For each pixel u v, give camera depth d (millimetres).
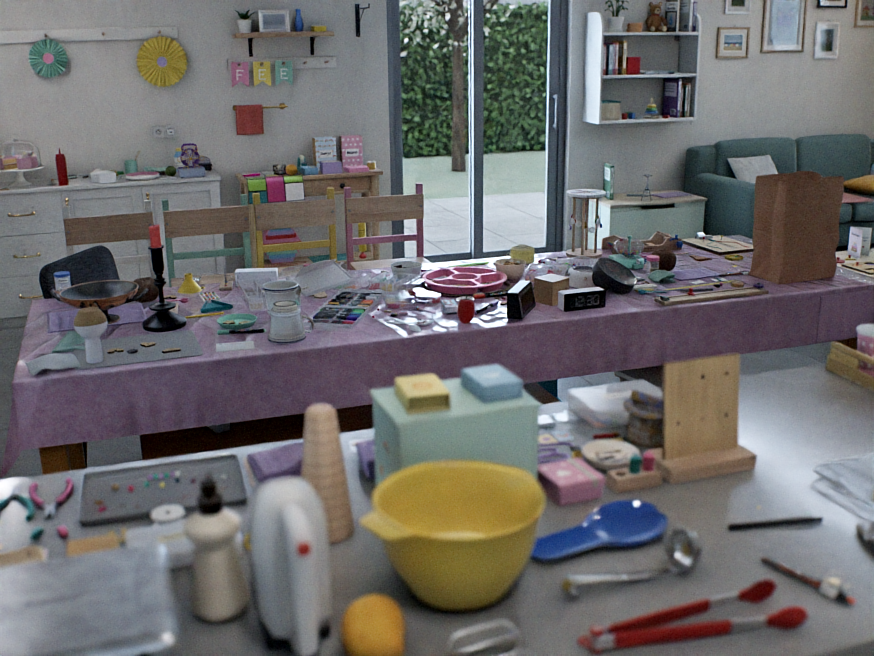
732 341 3148
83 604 998
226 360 2625
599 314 2974
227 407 2663
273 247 4858
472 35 6391
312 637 1052
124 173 5848
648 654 1097
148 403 2586
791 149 7045
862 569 1259
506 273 3392
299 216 4839
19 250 5397
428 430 1344
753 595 1189
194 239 5705
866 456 1559
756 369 4691
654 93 6843
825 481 1509
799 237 3269
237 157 6040
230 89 5911
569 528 1345
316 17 5955
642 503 1402
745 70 7028
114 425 2567
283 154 6127
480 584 1138
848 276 3390
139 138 5820
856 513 1406
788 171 7056
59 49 5502
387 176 6386
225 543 1144
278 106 5979
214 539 1131
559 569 1276
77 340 2766
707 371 1540
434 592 1153
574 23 6505
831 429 1704
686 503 1448
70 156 5721
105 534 1379
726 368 1550
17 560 1305
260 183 5782
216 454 1641
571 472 1479
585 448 1615
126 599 1007
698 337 3104
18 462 3768
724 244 3848
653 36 6718
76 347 2702
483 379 1415
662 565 1281
